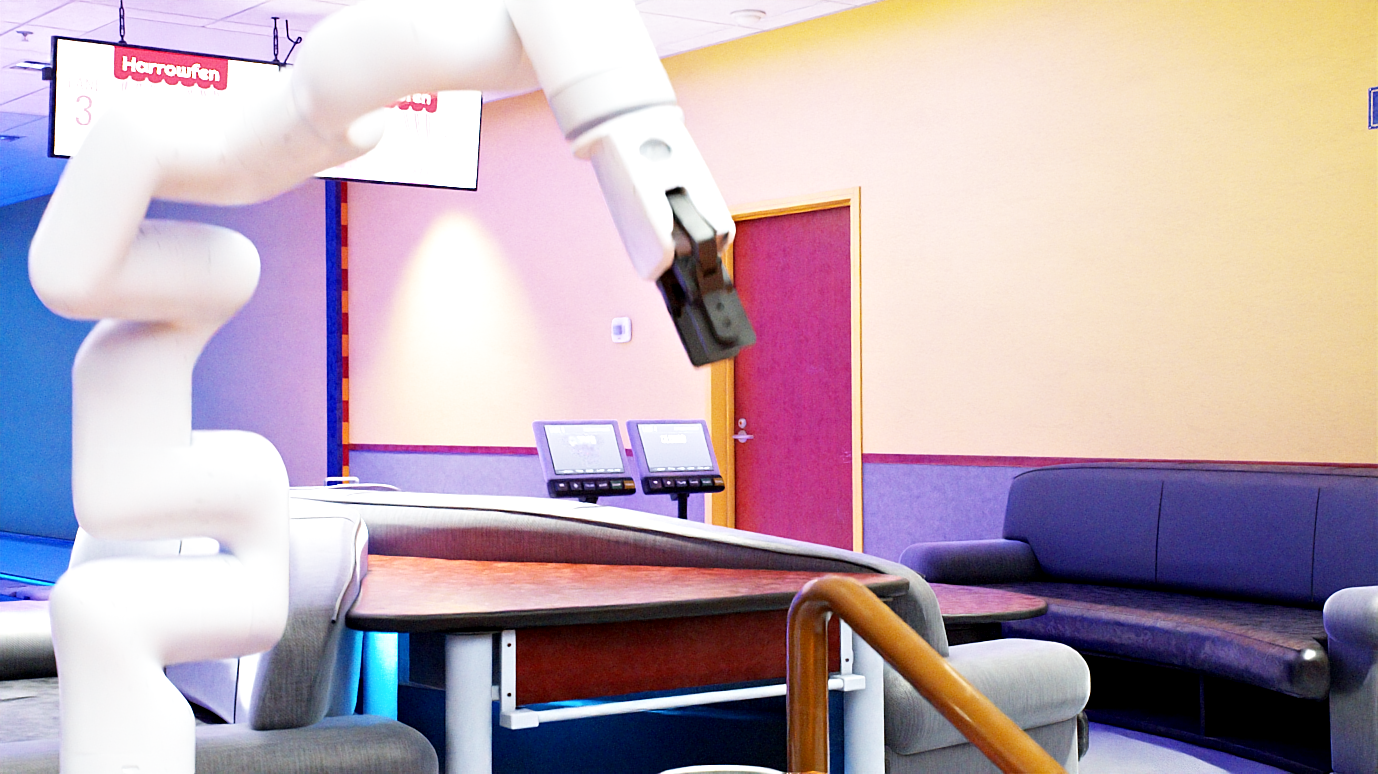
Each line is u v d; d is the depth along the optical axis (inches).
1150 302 271.46
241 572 59.65
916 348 309.05
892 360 313.53
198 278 56.43
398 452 447.41
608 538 151.38
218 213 529.11
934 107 306.31
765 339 347.11
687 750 147.18
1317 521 231.36
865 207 319.07
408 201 444.18
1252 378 257.82
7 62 372.83
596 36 46.94
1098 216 279.15
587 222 385.17
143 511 57.57
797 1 316.71
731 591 127.83
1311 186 251.03
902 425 311.52
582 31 46.93
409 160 341.29
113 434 57.39
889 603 142.13
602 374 380.60
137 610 57.17
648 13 325.43
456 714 115.32
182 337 58.36
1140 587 258.33
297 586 119.63
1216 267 262.61
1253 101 258.30
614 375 377.26
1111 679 247.80
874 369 316.97
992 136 296.13
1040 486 272.42
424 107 341.83
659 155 46.45
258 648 60.19
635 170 46.12
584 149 48.05
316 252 481.75
